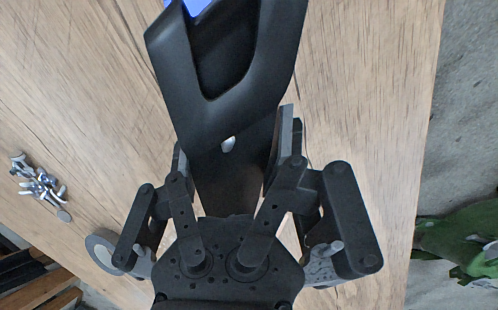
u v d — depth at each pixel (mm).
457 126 515
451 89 473
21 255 1065
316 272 63
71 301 2488
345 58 133
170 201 75
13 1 163
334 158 177
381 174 175
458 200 632
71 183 303
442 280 864
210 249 68
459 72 452
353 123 156
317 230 67
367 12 117
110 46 165
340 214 57
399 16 115
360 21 120
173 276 70
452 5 396
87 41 168
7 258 991
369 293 287
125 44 162
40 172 294
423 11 112
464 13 398
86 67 182
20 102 228
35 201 368
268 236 57
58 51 179
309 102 154
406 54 124
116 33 158
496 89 454
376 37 123
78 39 168
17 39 182
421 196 654
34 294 1221
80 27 162
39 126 244
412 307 1035
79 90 199
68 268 572
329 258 63
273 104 52
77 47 173
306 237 75
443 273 838
